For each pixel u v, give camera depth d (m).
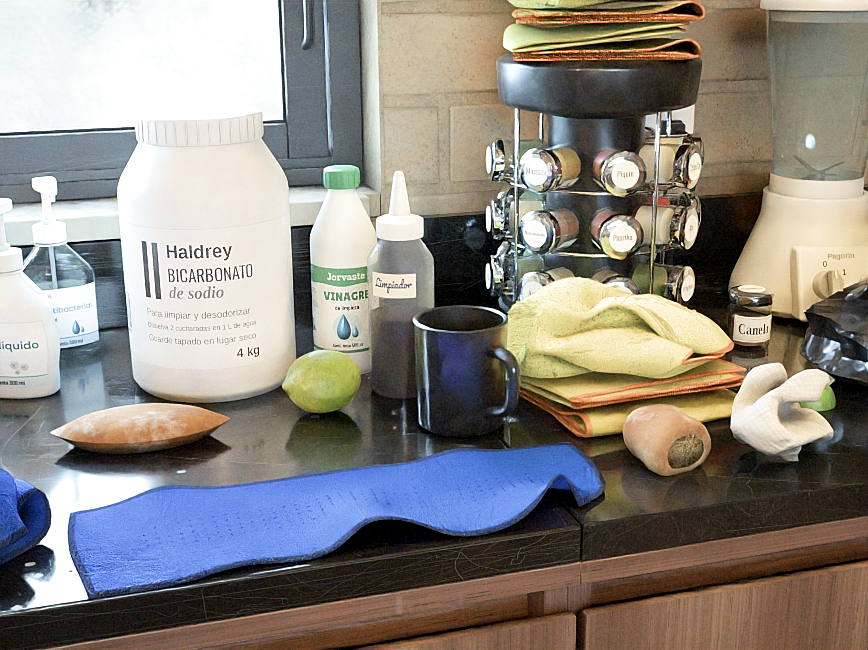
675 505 0.864
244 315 1.061
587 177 1.217
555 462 0.935
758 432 0.901
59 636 0.743
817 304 1.100
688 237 1.208
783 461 0.939
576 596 0.878
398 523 0.841
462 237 1.403
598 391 0.995
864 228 1.305
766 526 0.884
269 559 0.783
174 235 1.028
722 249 1.512
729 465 0.933
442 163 1.396
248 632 0.781
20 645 0.737
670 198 1.486
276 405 1.072
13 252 1.070
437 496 0.878
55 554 0.801
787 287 1.297
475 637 0.835
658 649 0.887
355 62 1.405
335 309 1.124
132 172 1.047
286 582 0.779
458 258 1.409
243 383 1.078
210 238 1.030
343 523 0.808
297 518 0.843
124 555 0.794
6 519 0.773
